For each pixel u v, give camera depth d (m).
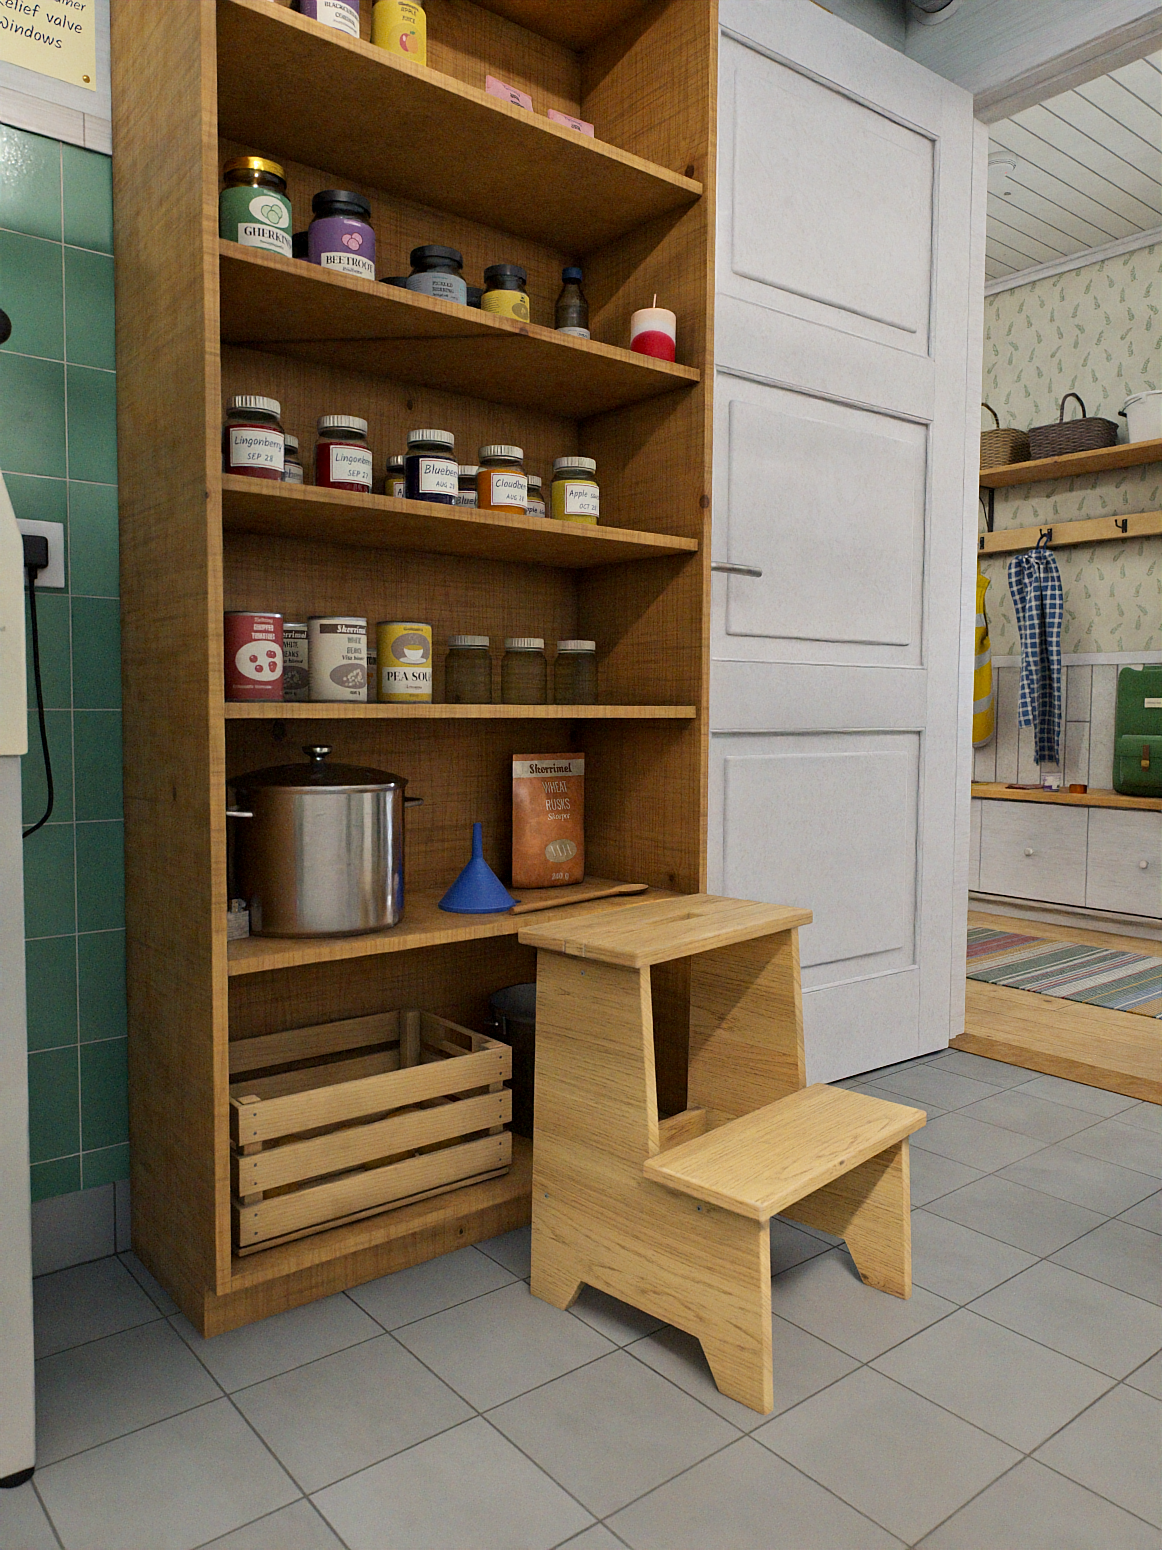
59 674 1.461
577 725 1.987
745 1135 1.351
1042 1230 1.624
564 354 1.596
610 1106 1.329
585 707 1.613
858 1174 1.467
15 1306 1.070
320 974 1.700
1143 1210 1.691
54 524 1.440
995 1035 2.594
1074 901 3.836
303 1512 1.047
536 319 1.892
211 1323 1.333
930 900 2.404
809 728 2.148
